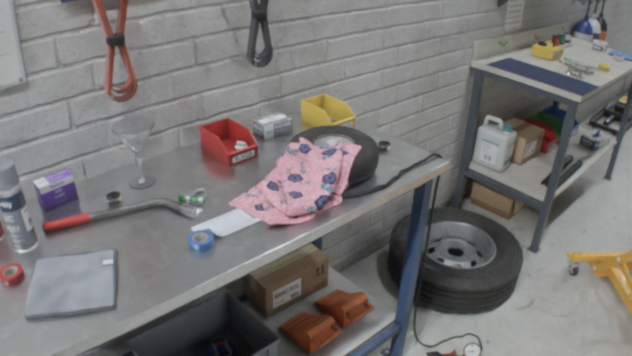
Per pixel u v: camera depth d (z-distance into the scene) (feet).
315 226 3.911
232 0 4.803
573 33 10.784
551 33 9.953
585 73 7.896
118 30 3.953
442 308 7.042
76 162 4.345
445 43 7.520
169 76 4.675
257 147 4.868
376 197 4.305
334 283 6.623
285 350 5.583
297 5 5.367
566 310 7.101
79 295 3.058
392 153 5.046
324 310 6.129
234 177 4.551
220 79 5.086
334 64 6.104
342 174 4.238
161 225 3.860
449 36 7.523
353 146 4.506
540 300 7.321
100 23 3.887
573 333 6.670
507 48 8.814
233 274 3.452
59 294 3.042
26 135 3.920
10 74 3.609
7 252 3.447
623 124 10.095
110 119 4.426
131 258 3.487
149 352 5.117
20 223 3.362
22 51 3.631
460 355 6.409
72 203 4.087
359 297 5.931
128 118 4.550
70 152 4.268
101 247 3.579
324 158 4.272
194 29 4.654
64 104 4.063
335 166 4.174
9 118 3.760
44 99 3.919
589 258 7.630
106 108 4.357
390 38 6.614
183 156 4.892
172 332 5.250
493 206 9.350
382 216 8.174
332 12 5.746
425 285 7.007
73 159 4.314
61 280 3.165
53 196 3.952
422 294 7.131
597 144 9.834
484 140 8.818
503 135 8.553
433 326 6.894
